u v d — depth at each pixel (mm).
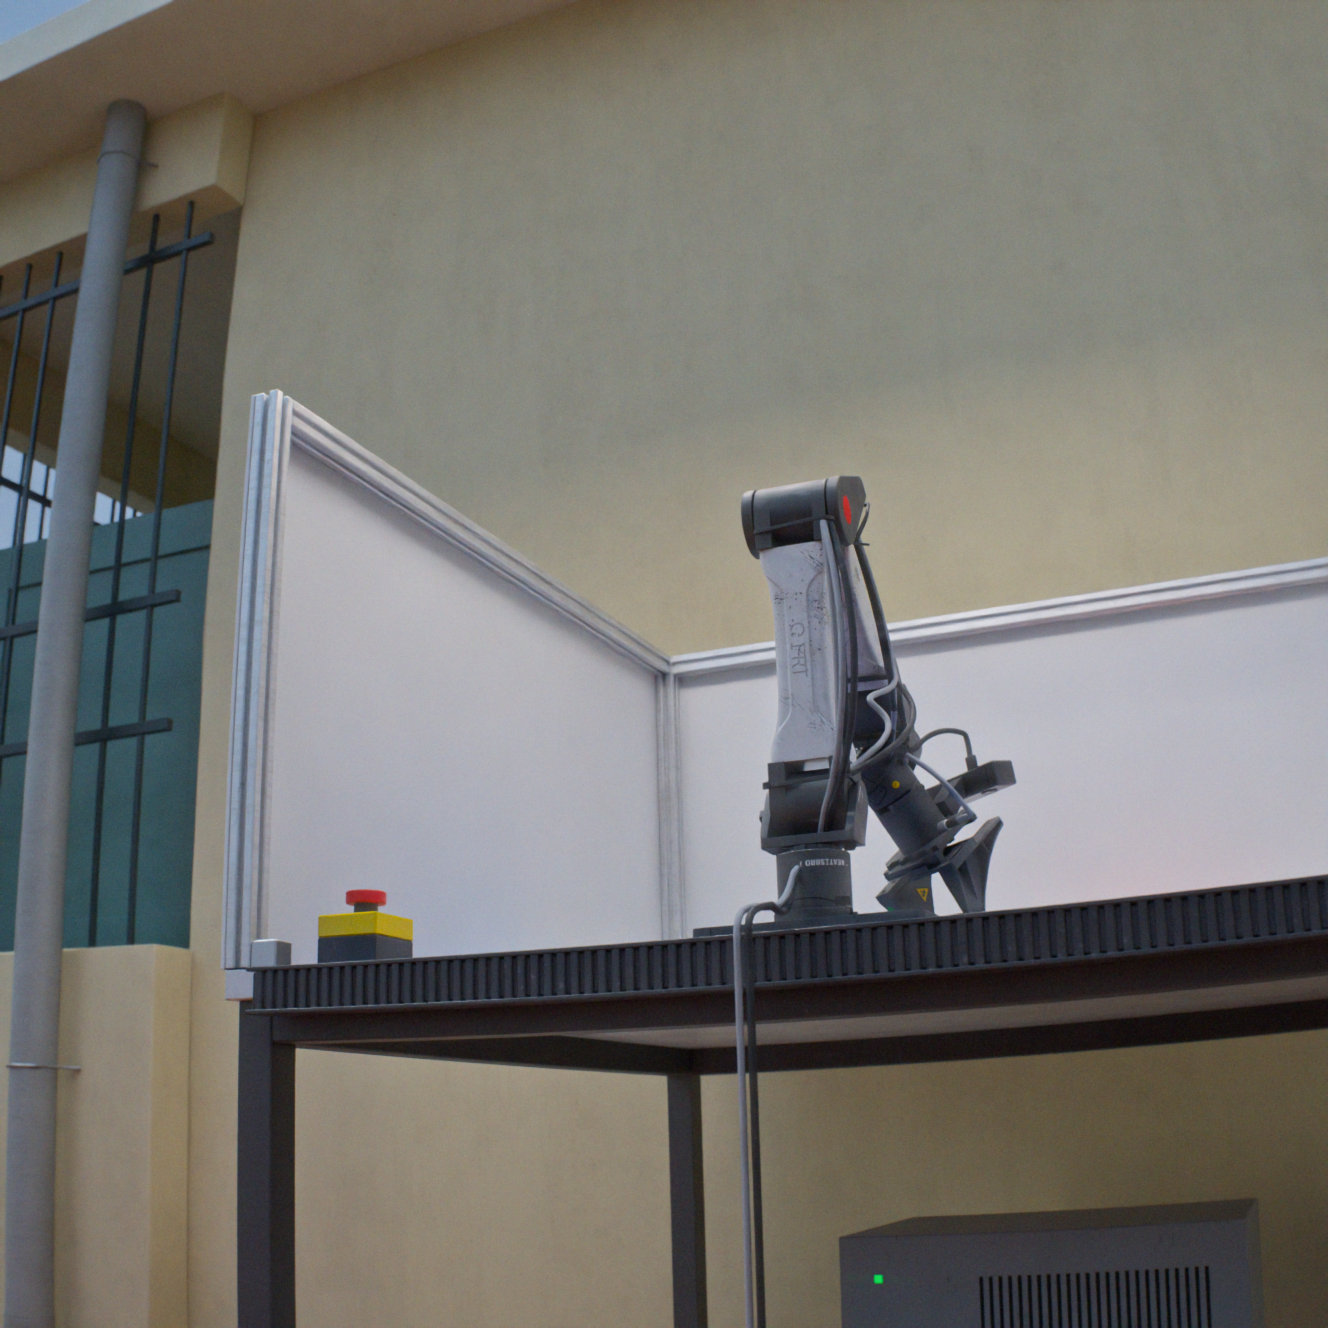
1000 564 2620
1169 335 2598
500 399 3144
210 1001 3055
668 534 2900
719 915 2455
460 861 1907
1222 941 1082
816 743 1322
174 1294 2860
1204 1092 2261
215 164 3537
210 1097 2996
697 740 2550
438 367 3234
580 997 1270
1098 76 2782
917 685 2425
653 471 2950
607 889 2289
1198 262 2609
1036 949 1139
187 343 4805
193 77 3546
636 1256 2559
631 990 1255
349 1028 1397
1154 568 2508
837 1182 2456
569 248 3177
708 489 2891
